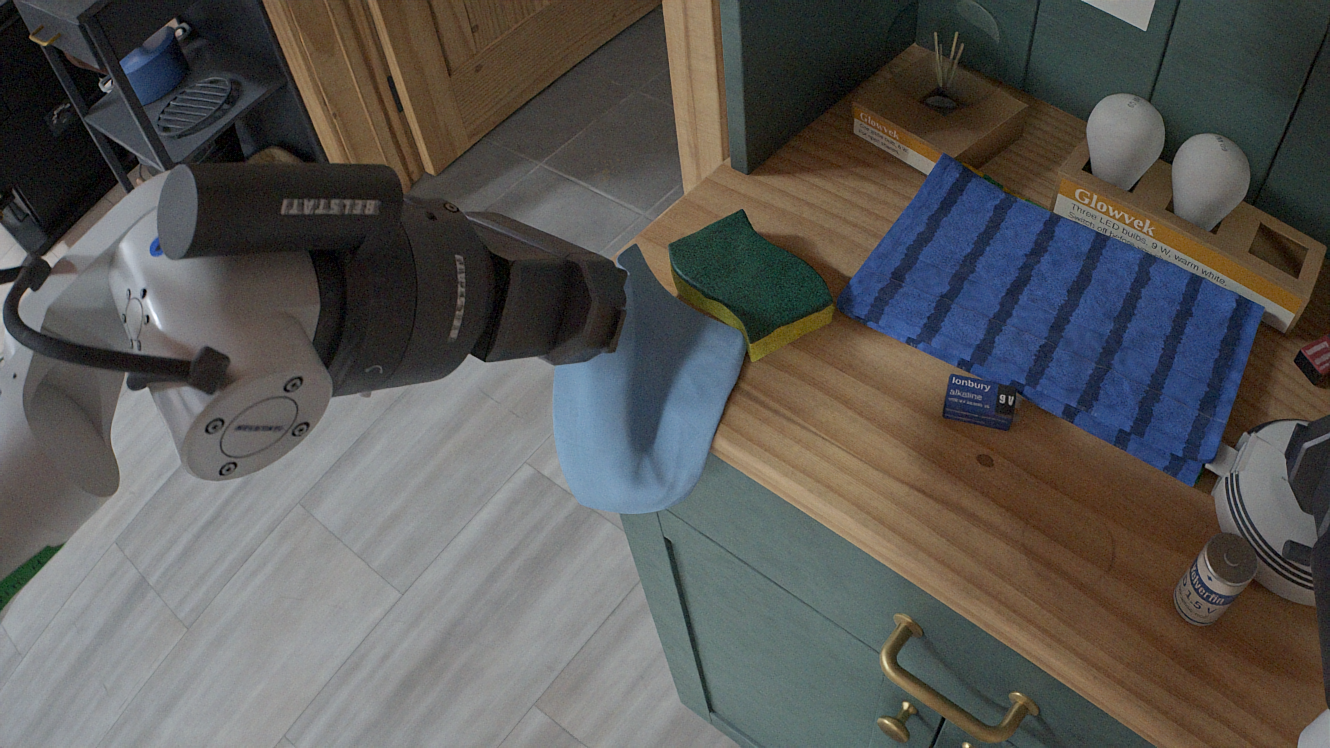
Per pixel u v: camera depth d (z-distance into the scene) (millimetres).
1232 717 565
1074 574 602
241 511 1659
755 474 645
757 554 790
